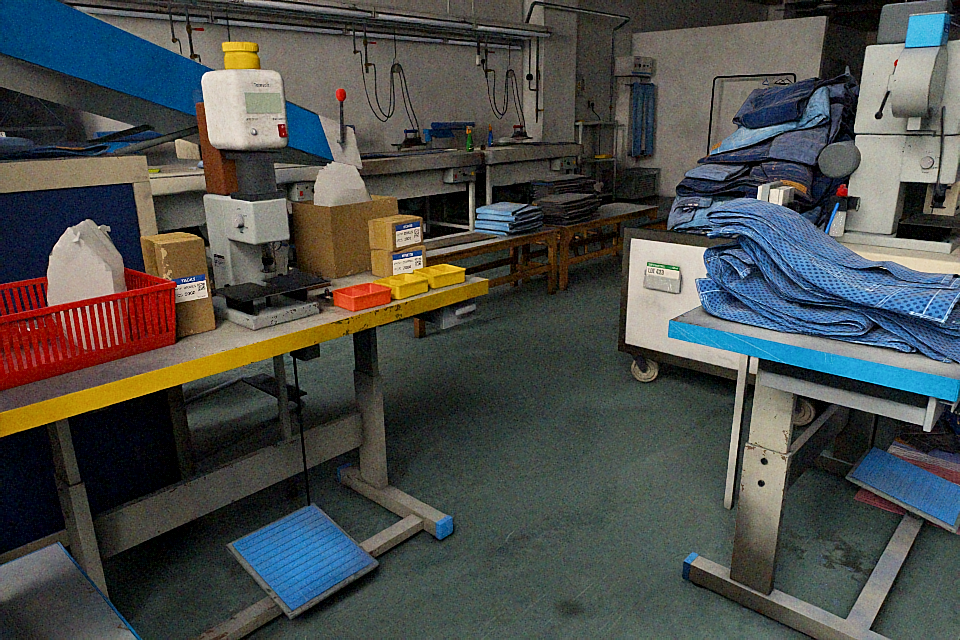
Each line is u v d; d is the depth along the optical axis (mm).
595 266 5463
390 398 2999
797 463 1886
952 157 1766
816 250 1382
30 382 1190
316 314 1574
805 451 1925
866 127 1872
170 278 1382
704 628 1652
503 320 4090
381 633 1649
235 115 1357
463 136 7467
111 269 1290
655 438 2606
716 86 8876
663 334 2925
